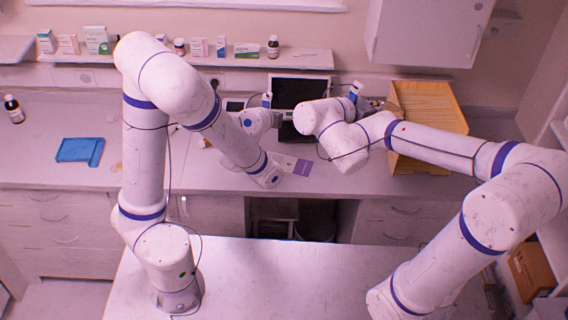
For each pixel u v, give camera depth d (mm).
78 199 1921
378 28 1690
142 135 1262
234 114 1981
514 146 1003
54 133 2025
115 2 1807
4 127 2039
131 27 1919
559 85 1883
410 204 1946
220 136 1283
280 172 1600
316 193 1850
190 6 1825
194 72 1106
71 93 2144
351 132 1347
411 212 1930
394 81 1964
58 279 2482
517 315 1661
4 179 1813
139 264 1664
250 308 1564
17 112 2017
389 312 1313
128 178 1362
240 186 1852
